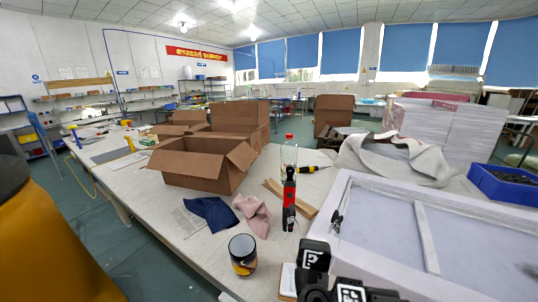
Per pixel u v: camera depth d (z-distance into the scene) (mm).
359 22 5565
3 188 378
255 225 638
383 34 5552
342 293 162
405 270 354
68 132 2489
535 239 394
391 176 832
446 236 467
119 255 1217
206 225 647
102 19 4033
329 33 6491
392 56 5671
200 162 746
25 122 3275
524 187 548
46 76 3464
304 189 853
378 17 4985
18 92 3072
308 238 268
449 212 558
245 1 4136
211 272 469
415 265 401
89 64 4230
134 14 4128
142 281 1036
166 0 3695
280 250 533
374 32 5514
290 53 7637
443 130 1603
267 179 920
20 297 354
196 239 584
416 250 442
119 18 4191
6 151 438
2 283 328
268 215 614
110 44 4564
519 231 423
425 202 616
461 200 553
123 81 5127
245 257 410
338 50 6569
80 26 3812
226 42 8066
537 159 1226
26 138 3176
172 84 6683
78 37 3844
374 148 959
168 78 6482
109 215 1661
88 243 1305
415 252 437
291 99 6038
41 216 484
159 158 819
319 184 889
